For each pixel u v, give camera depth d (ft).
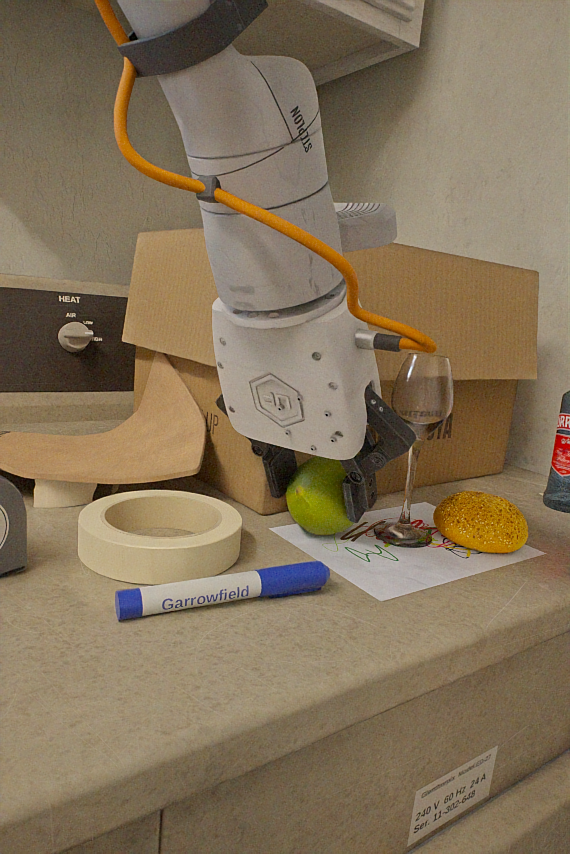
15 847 0.668
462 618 1.167
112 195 3.086
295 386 1.170
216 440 1.767
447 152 2.836
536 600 1.273
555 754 1.516
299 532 1.523
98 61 2.910
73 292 2.518
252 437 1.345
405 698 1.032
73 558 1.265
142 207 3.187
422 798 1.196
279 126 0.897
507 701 1.310
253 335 1.151
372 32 2.633
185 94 0.878
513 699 1.323
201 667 0.938
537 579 1.379
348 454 1.215
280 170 0.929
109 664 0.924
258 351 1.167
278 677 0.931
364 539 1.517
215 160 0.927
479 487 2.088
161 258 1.932
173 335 1.842
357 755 1.044
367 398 1.202
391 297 1.673
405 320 1.716
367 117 3.263
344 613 1.144
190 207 3.337
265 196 0.947
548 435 2.481
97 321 2.560
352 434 1.185
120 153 3.062
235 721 0.830
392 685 1.002
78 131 2.929
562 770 1.443
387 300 1.664
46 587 1.136
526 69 2.487
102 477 1.491
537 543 1.606
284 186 0.945
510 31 2.539
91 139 2.970
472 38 2.694
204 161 0.941
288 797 0.965
